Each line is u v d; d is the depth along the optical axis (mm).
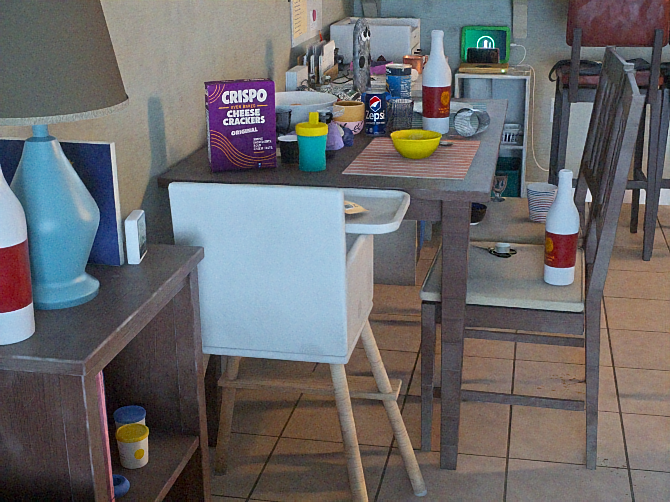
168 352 1705
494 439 2621
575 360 3085
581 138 4731
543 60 4650
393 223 1963
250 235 1757
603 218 2278
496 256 2636
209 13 2676
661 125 3837
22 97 1241
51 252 1367
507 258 2624
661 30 3633
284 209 1721
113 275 1528
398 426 2248
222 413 2334
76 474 1301
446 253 2280
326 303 1787
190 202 1752
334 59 3821
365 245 1960
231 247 1775
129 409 1705
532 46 4640
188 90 2548
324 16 4109
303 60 3618
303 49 3773
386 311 3489
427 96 2719
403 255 3693
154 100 2324
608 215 2249
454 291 2308
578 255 2656
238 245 1770
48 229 1347
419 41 4319
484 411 2771
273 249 1760
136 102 2220
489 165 2396
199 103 2638
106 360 1332
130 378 1738
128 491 1563
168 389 1729
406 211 2289
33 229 1345
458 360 2365
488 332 2843
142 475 1608
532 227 2882
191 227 1773
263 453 2565
